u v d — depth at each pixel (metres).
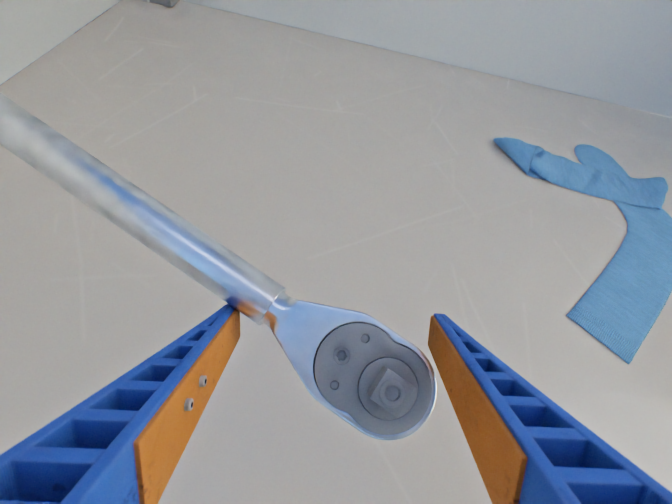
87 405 0.076
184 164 0.455
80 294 0.337
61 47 0.561
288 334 0.127
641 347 0.399
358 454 0.295
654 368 0.386
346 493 0.278
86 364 0.303
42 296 0.331
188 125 0.500
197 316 0.342
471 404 0.094
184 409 0.088
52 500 0.064
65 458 0.063
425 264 0.421
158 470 0.076
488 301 0.404
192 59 0.598
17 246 0.356
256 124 0.524
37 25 0.523
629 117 0.717
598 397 0.356
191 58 0.599
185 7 0.701
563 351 0.381
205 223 0.407
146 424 0.073
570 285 0.436
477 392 0.091
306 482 0.278
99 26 0.614
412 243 0.437
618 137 0.663
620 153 0.632
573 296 0.427
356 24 0.703
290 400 0.311
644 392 0.367
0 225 0.366
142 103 0.512
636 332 0.407
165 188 0.428
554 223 0.497
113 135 0.466
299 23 0.716
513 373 0.097
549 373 0.363
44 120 0.463
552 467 0.066
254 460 0.281
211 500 0.263
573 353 0.381
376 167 0.509
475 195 0.506
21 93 0.486
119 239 0.378
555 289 0.429
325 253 0.408
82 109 0.486
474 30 0.682
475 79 0.711
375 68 0.675
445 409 0.327
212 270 0.128
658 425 0.349
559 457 0.075
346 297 0.379
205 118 0.514
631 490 0.063
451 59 0.724
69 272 0.348
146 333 0.325
